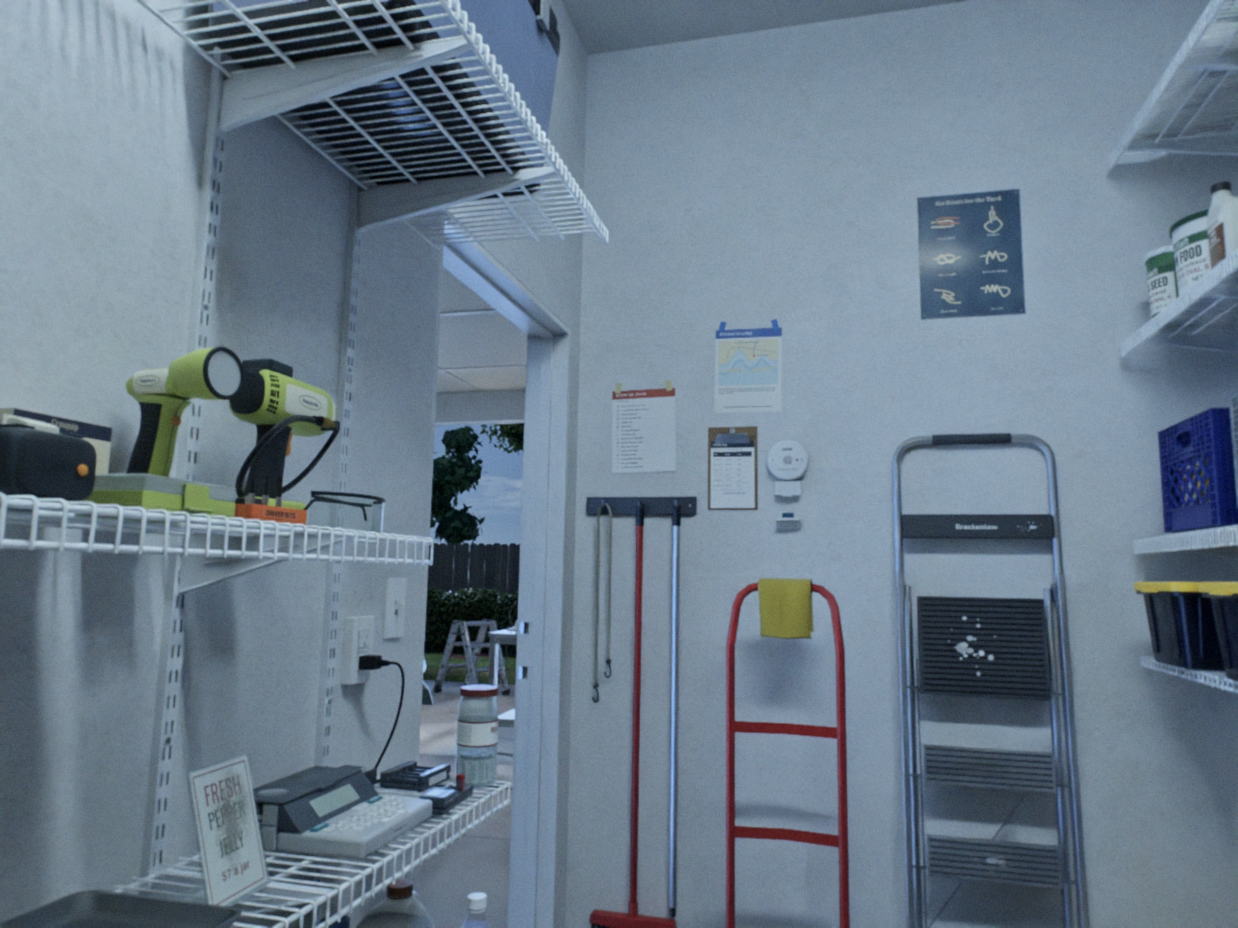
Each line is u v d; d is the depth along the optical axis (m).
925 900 2.302
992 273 2.577
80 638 0.963
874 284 2.666
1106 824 2.311
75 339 0.962
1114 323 2.476
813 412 2.660
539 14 1.461
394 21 1.070
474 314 4.834
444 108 1.268
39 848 0.909
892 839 2.439
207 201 1.153
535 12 1.454
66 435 0.686
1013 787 2.285
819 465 2.634
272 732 1.287
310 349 1.396
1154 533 2.376
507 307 2.471
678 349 2.799
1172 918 2.244
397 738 1.652
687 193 2.866
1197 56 2.042
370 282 1.581
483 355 5.737
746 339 2.745
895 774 2.460
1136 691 2.335
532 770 2.598
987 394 2.537
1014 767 2.293
